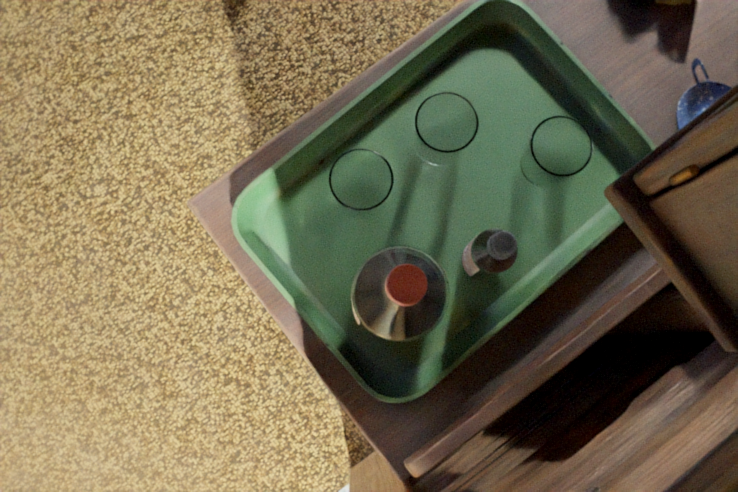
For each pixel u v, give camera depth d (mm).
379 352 968
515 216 986
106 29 1898
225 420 1806
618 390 1010
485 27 1009
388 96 996
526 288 967
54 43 1894
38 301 1831
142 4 1905
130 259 1842
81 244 1845
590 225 982
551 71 1004
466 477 1141
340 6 1906
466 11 985
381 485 1310
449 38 994
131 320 1827
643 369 1015
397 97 1000
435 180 990
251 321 1829
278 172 970
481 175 991
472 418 910
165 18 1901
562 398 1171
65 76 1886
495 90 1002
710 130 411
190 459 1796
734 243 468
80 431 1801
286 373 1817
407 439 959
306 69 1889
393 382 960
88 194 1857
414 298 693
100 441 1799
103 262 1841
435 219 985
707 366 854
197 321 1828
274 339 1825
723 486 469
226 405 1809
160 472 1793
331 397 1812
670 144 544
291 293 953
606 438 862
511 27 1008
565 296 977
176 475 1792
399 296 693
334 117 970
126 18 1901
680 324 974
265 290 976
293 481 1793
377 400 964
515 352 970
